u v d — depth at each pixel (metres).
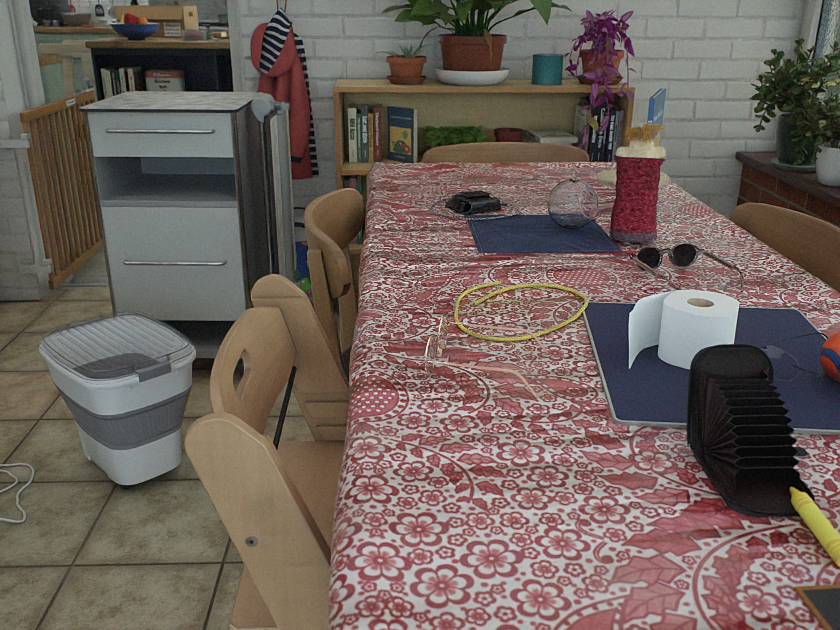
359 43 2.993
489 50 2.783
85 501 2.010
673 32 3.020
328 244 1.387
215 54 4.840
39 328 3.039
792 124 2.772
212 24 6.735
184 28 5.183
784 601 0.620
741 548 0.679
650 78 3.078
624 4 2.978
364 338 1.075
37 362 2.761
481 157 2.298
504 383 0.964
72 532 1.895
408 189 1.916
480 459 0.806
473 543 0.683
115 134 2.326
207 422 0.794
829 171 2.584
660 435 0.852
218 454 0.807
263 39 2.935
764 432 0.772
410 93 3.060
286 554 0.854
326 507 1.123
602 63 2.837
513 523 0.709
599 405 0.914
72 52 5.032
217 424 0.794
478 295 1.245
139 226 2.426
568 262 1.401
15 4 3.075
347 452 0.824
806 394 0.933
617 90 2.806
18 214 3.179
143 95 2.576
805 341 1.076
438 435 0.850
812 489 0.761
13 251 3.235
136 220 2.419
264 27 2.907
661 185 1.510
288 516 0.837
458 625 0.594
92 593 1.703
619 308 1.186
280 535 0.845
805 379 0.970
